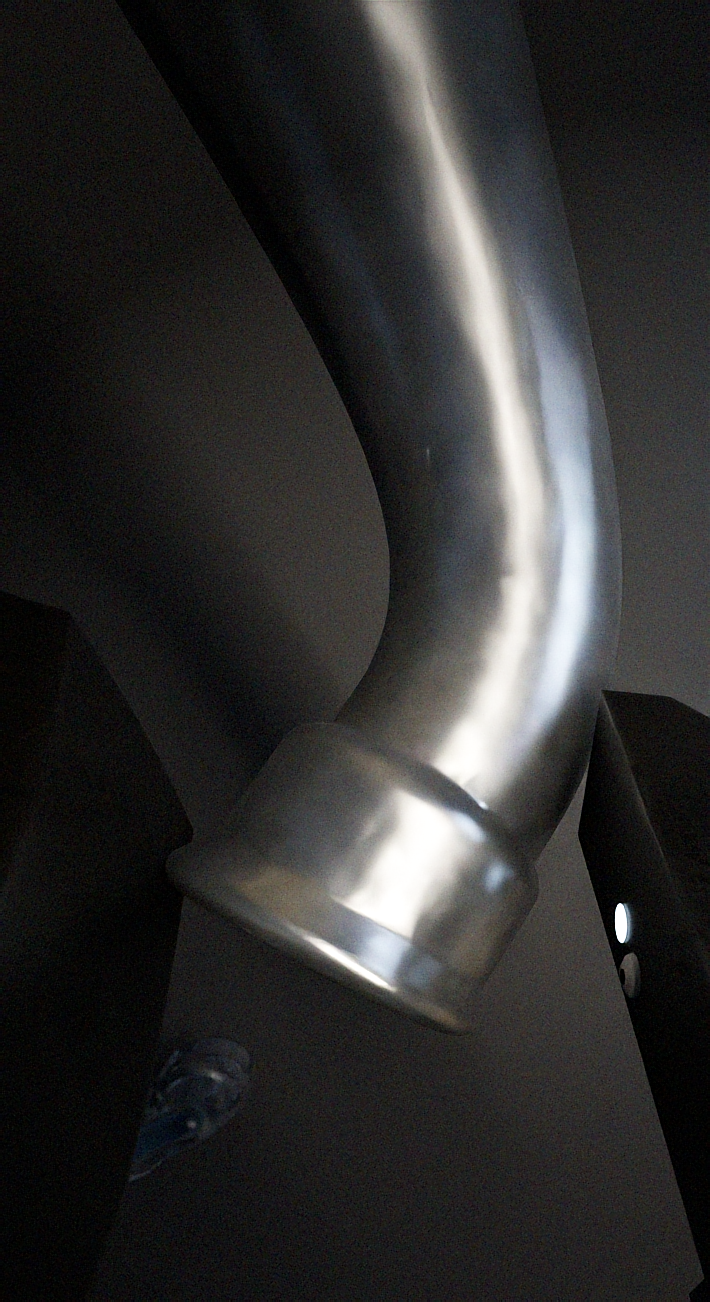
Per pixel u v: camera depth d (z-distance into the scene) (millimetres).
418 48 79
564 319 87
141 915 74
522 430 84
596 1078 380
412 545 88
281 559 256
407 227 80
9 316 234
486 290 82
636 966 86
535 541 87
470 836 85
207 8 80
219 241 241
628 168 270
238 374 245
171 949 81
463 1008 92
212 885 77
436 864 84
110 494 242
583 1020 364
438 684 86
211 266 241
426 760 85
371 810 80
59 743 65
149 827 79
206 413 244
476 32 81
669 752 87
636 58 267
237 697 263
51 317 236
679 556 306
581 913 344
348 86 79
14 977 54
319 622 265
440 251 81
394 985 82
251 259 243
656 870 77
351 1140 337
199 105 85
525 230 83
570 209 265
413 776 82
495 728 88
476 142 81
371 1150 343
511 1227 391
